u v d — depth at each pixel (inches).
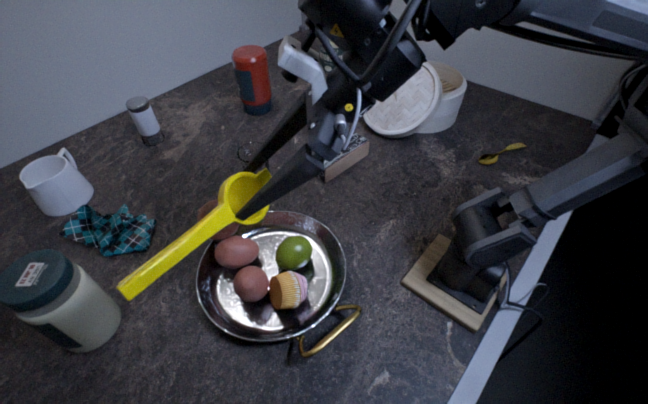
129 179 31.71
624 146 15.01
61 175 27.38
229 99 40.73
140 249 25.78
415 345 20.97
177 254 13.98
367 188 30.15
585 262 58.23
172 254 13.85
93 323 19.82
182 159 33.46
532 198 17.21
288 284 21.22
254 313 22.50
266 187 14.17
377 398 19.08
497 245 17.87
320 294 23.30
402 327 21.74
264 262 25.15
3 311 23.15
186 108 39.63
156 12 37.05
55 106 34.19
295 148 34.18
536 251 25.46
